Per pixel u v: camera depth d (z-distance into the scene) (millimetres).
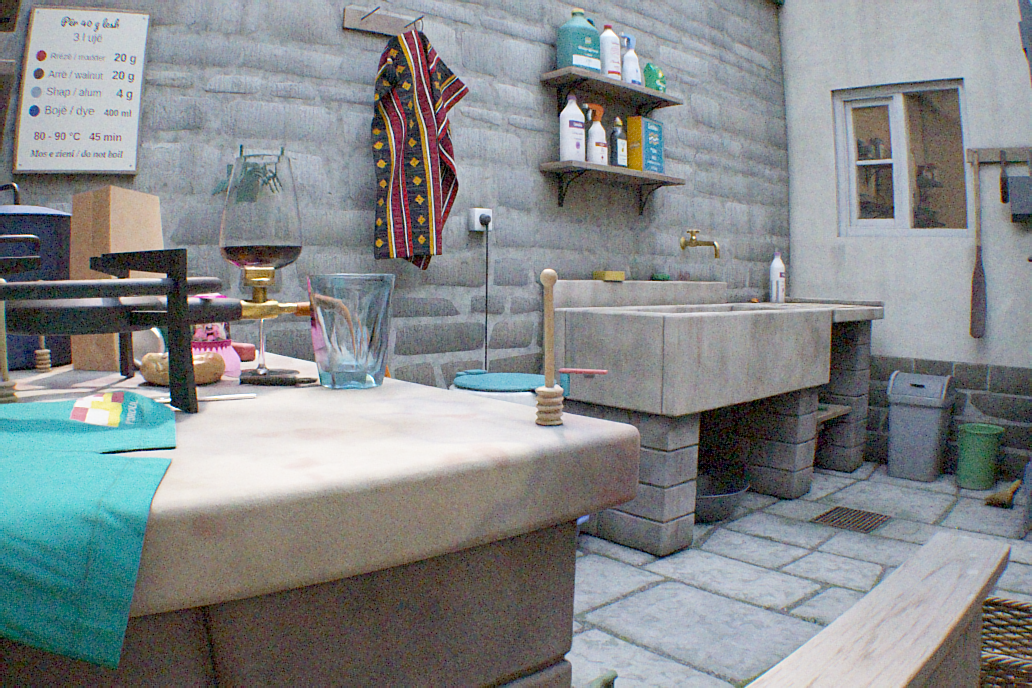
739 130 3545
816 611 1884
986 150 2942
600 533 2607
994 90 2874
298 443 473
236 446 457
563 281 2751
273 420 549
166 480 368
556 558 526
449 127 2324
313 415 574
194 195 1937
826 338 2970
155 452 429
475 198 2546
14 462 363
